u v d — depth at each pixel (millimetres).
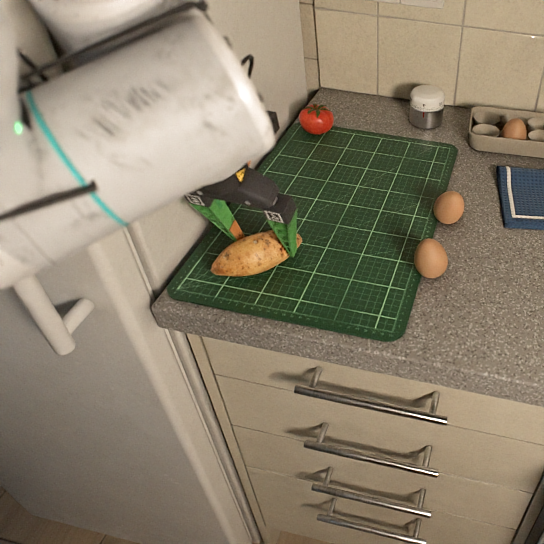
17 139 293
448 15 948
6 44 263
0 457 1056
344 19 991
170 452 863
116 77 324
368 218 788
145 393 745
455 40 974
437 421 680
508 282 709
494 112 990
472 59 990
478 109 990
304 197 818
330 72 1067
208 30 339
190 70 330
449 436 780
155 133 329
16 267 334
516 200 832
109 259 581
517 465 793
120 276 604
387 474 901
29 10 435
